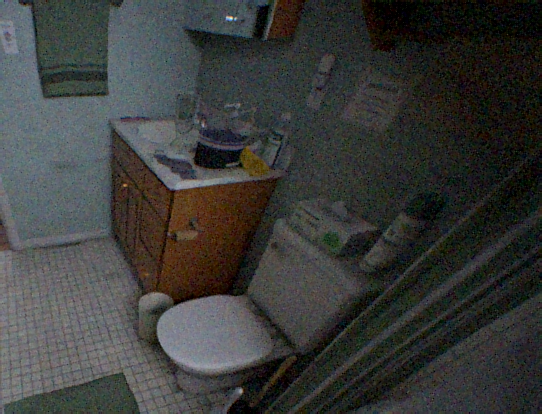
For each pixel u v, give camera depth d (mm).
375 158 917
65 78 1463
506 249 432
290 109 1167
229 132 1248
